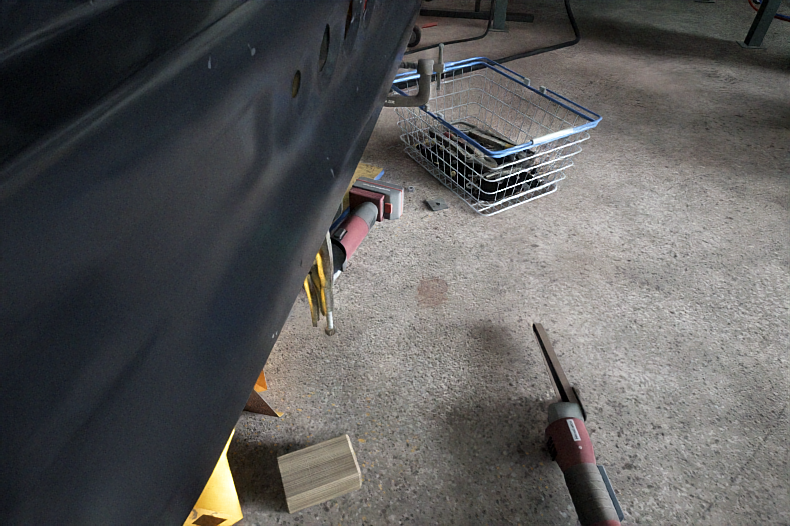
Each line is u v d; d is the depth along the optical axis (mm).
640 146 1512
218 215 306
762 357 926
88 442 221
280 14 322
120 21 245
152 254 243
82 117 182
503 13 2244
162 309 259
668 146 1514
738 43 2203
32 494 193
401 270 1088
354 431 804
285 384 868
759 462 775
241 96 283
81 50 217
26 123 173
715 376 893
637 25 2386
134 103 202
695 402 853
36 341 179
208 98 249
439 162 1398
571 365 906
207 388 293
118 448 238
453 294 1036
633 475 757
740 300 1035
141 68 214
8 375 170
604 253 1140
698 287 1062
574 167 1416
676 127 1608
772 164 1444
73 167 175
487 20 2410
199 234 288
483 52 2087
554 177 1264
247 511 710
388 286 1050
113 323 225
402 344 937
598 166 1422
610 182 1361
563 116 1655
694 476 757
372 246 1146
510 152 1079
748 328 978
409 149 1478
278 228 384
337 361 906
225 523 691
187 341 286
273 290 365
